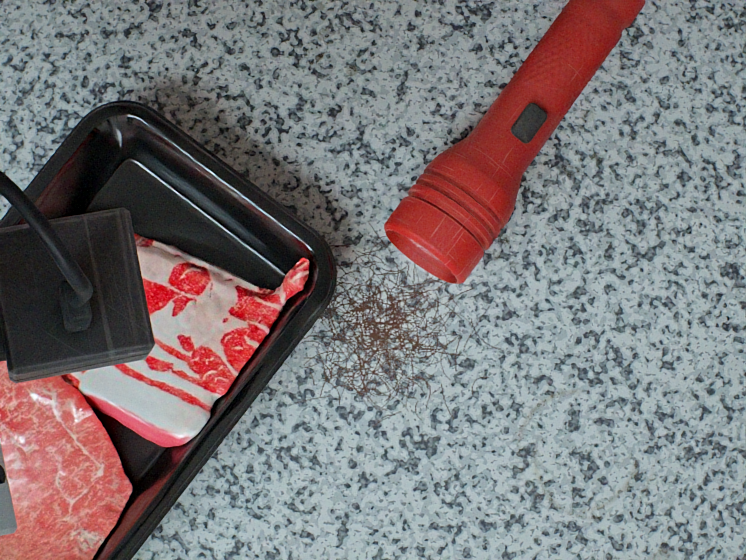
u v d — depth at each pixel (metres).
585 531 0.663
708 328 0.676
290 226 0.654
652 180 0.687
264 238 0.670
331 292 0.652
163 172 0.682
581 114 0.692
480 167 0.644
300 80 0.695
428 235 0.636
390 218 0.651
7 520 0.455
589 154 0.689
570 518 0.664
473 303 0.679
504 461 0.668
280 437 0.670
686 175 0.687
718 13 0.699
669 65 0.695
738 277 0.680
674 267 0.681
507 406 0.672
